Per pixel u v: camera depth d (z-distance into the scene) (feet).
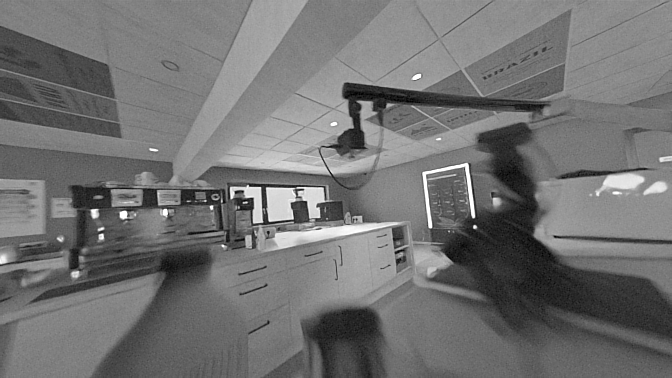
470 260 0.948
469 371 1.152
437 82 7.678
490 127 13.108
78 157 11.800
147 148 11.555
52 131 9.409
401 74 6.918
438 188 18.107
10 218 10.514
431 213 18.571
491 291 0.826
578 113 2.706
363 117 9.749
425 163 19.402
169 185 5.759
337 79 6.820
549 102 2.821
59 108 7.837
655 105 11.946
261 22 4.083
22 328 3.153
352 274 7.607
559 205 4.294
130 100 7.303
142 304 3.810
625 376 1.176
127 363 0.456
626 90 10.741
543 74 8.222
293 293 5.840
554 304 0.815
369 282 8.239
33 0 4.490
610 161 12.638
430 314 1.700
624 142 12.387
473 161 16.746
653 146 12.150
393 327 1.555
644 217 3.767
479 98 2.516
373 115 9.720
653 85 10.766
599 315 1.450
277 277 5.556
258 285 5.187
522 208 1.060
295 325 5.784
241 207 6.988
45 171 11.165
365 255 8.254
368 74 6.735
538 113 2.886
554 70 8.093
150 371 0.461
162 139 10.487
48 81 6.557
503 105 2.660
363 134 2.025
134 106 7.648
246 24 4.593
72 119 8.539
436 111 10.025
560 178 4.583
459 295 2.005
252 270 4.994
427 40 5.698
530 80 8.478
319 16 3.254
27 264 9.446
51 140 10.261
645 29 6.929
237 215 7.206
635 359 1.286
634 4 5.961
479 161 16.475
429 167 19.147
